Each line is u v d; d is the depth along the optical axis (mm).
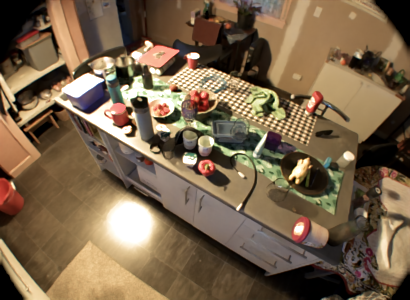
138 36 3608
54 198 1739
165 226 1712
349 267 984
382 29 1847
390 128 2549
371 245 1000
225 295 1447
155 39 3647
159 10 3164
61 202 1727
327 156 1144
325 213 929
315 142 1200
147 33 3635
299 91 2958
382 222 1085
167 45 3591
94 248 1536
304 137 1214
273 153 1114
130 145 1056
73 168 1942
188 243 1649
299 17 2274
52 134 2163
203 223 1408
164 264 1536
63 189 1801
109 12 2193
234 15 2660
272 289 1495
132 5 3117
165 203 1556
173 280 1476
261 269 1579
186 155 985
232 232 1234
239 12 2449
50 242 1516
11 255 1220
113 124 1128
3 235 1465
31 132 1929
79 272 1417
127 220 1707
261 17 2493
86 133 1432
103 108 1196
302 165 958
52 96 2005
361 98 2142
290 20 2352
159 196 1622
